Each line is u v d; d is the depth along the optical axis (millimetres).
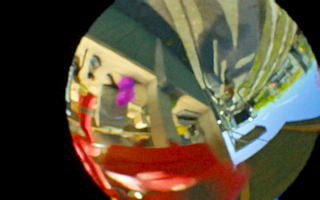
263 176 265
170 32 774
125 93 258
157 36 754
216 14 626
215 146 1193
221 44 1187
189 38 954
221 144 1089
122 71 252
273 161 329
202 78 1965
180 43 989
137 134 1467
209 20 722
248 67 2117
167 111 344
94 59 87
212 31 913
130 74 291
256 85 4197
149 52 449
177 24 694
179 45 1016
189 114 1075
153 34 700
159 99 334
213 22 760
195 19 681
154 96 343
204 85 2240
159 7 372
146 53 408
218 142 1192
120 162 50
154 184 50
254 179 318
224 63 1695
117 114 257
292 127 382
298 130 239
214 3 438
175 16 573
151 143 1803
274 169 226
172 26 700
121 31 201
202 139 1332
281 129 628
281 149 355
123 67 239
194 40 1007
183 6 455
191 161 97
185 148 125
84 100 118
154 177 53
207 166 85
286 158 190
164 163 83
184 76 949
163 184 55
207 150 124
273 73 3455
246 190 234
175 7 444
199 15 628
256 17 536
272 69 2870
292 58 1374
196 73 1733
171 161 88
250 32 932
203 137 1305
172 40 897
